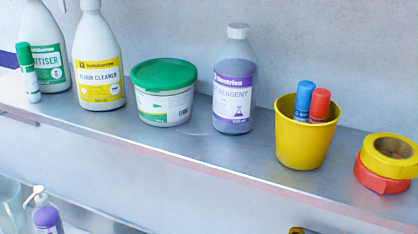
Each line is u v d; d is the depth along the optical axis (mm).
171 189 968
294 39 665
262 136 666
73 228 1203
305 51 666
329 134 560
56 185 1173
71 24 853
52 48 735
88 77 686
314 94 552
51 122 710
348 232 807
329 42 643
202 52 750
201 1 702
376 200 539
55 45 735
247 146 641
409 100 632
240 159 612
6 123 1132
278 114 567
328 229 825
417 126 646
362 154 567
